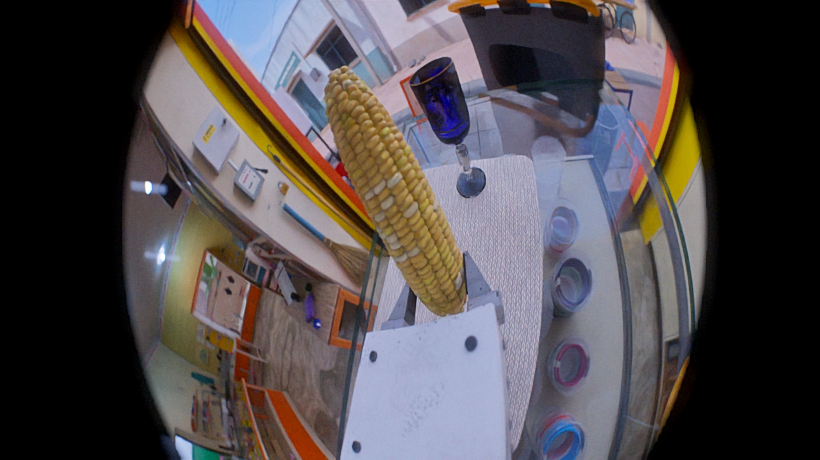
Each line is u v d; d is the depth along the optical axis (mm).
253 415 766
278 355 2033
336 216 1295
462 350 72
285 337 2084
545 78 553
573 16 143
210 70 301
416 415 60
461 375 64
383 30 3357
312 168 1059
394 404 69
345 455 55
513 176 221
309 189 1037
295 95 5054
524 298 159
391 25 3239
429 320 207
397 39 3542
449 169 289
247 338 2849
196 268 1900
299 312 1194
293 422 1121
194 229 1910
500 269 186
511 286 172
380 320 241
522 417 107
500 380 54
